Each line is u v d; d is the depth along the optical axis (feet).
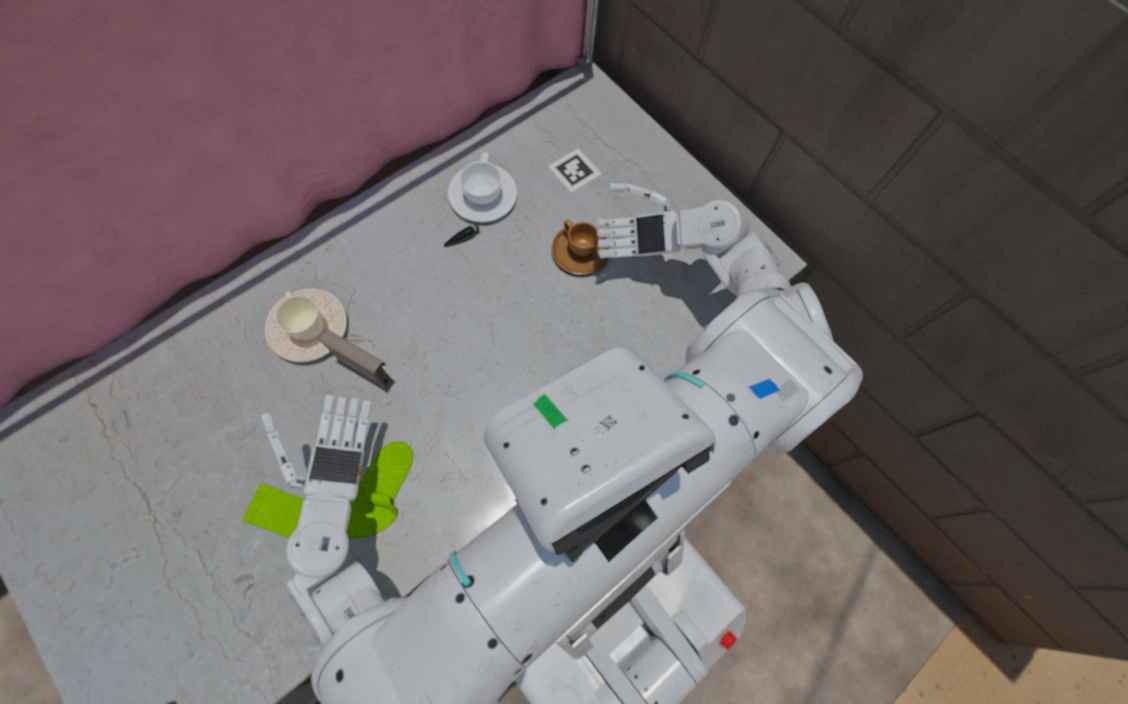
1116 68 2.378
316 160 3.857
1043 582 4.662
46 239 3.032
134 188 3.146
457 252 4.127
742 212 3.555
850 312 4.477
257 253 4.777
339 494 3.077
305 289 3.886
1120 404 3.249
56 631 3.189
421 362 3.828
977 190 3.131
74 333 3.545
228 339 3.821
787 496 6.116
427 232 4.172
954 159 3.125
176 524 3.409
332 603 2.733
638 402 1.231
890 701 5.488
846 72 3.295
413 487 3.546
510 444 1.236
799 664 5.562
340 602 2.746
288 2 2.948
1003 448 4.112
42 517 3.389
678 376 1.686
